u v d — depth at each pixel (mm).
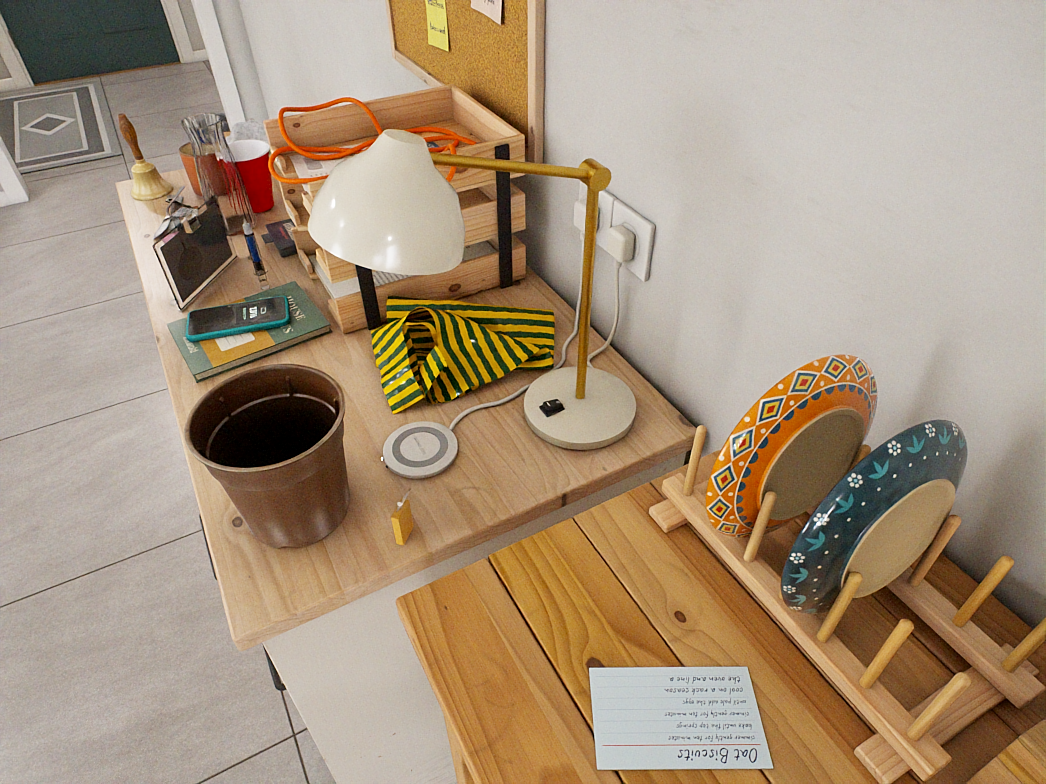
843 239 639
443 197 607
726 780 499
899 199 577
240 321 1072
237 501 737
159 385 2131
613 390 947
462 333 1002
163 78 4184
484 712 536
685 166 797
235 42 3060
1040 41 454
